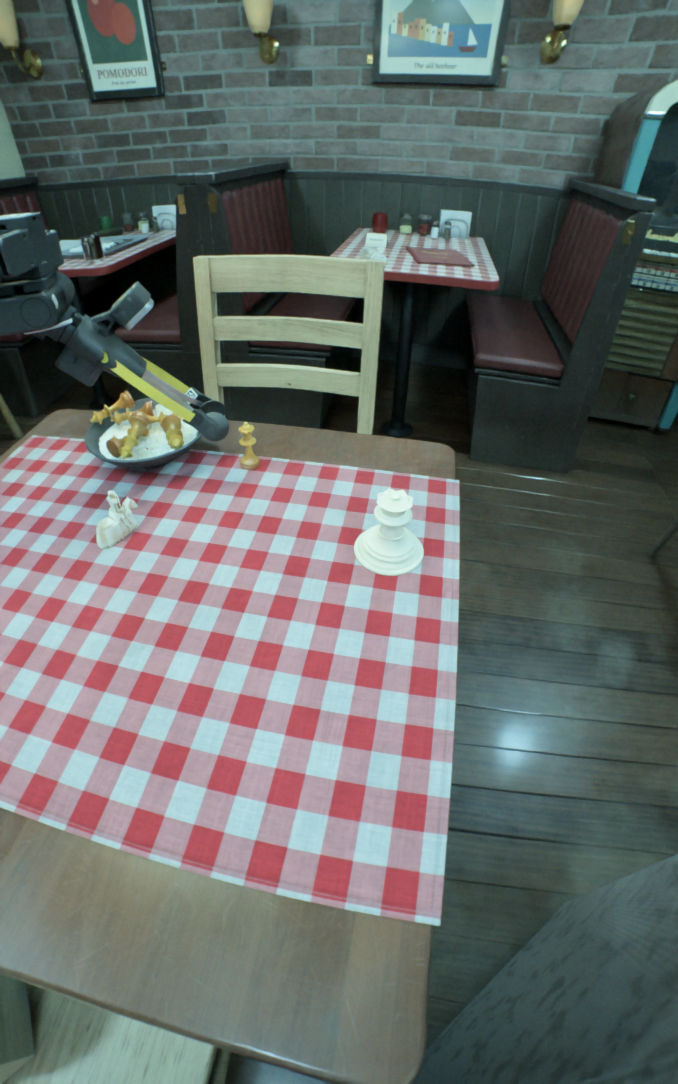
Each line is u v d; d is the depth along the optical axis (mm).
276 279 994
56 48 2042
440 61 1828
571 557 1655
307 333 1049
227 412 2174
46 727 419
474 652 1372
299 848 352
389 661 484
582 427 1876
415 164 2135
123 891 322
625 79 1758
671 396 2159
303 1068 253
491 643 1394
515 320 2142
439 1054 629
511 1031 506
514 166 2052
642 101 1556
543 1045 422
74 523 634
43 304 454
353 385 1089
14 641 489
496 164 2063
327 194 2307
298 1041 262
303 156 2201
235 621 519
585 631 1417
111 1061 433
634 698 1239
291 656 488
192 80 2042
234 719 435
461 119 1966
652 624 1429
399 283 2553
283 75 1973
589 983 455
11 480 709
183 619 520
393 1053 258
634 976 397
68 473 720
